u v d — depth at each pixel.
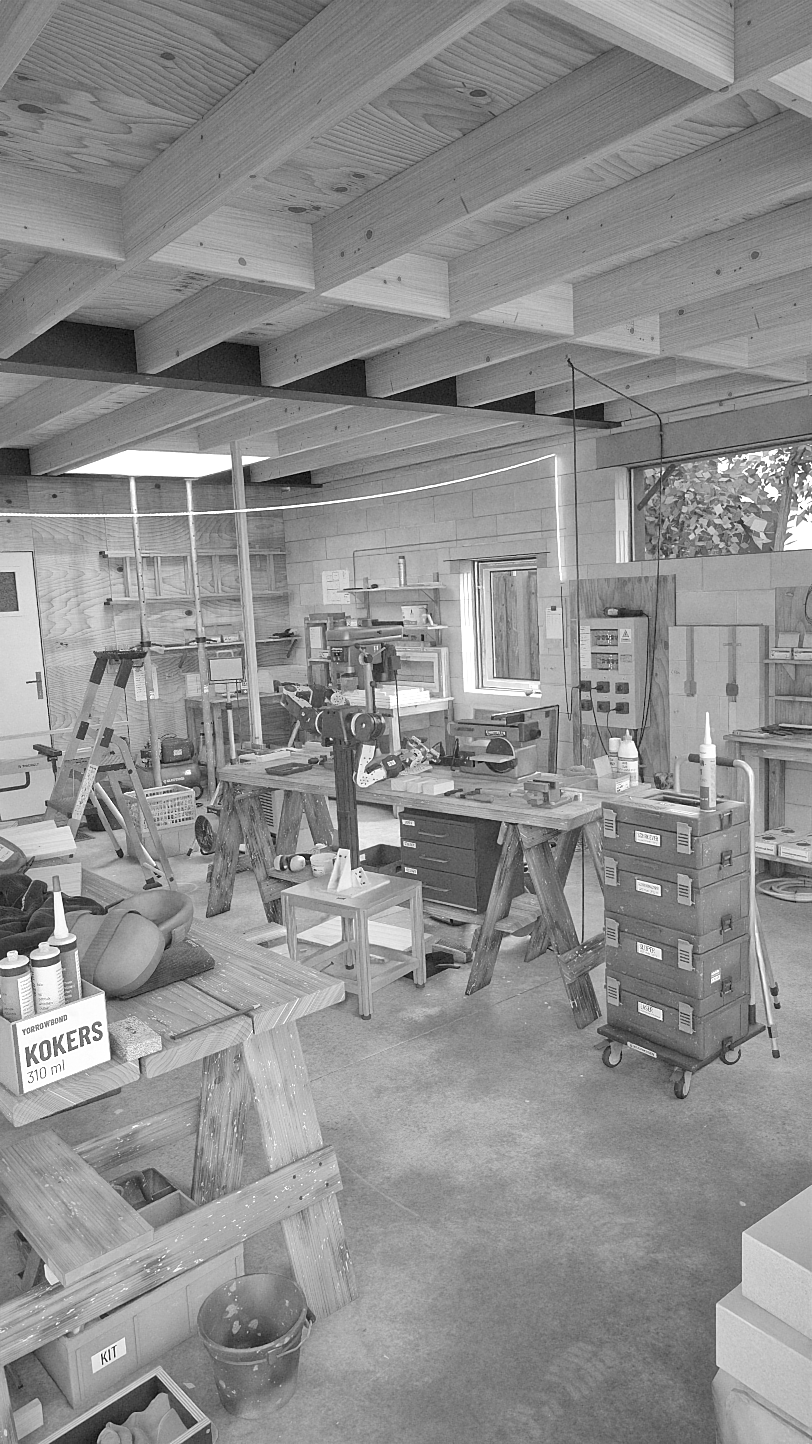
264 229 2.983
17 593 7.757
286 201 2.894
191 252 2.842
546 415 5.633
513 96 2.339
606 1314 2.285
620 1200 2.702
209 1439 1.930
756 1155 2.878
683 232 2.763
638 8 1.746
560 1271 2.436
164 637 8.538
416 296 3.422
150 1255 2.098
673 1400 2.038
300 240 3.064
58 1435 1.915
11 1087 1.648
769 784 5.553
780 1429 1.071
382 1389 2.103
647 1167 2.847
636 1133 3.024
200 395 5.029
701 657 5.683
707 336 4.085
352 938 4.444
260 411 5.740
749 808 3.324
